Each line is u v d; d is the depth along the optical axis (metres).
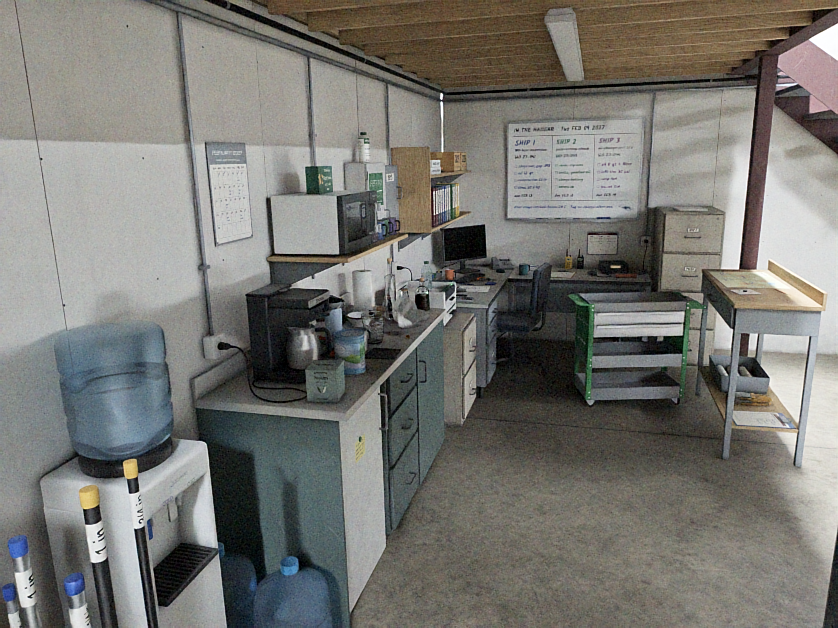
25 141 1.637
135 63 2.015
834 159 5.267
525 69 4.778
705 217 5.042
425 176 4.535
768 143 4.362
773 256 5.557
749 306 3.493
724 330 5.807
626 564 2.818
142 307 2.092
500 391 4.931
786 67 4.374
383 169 3.975
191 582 1.825
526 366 5.503
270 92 2.855
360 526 2.566
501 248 6.176
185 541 1.964
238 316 2.669
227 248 2.567
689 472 3.614
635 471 3.640
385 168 4.154
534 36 3.587
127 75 1.983
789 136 5.315
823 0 2.859
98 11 1.858
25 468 1.677
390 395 2.775
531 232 6.064
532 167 5.905
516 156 5.920
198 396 2.377
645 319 4.388
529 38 3.596
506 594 2.643
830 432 4.081
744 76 5.301
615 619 2.486
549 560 2.858
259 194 2.796
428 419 3.466
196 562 1.859
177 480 1.741
